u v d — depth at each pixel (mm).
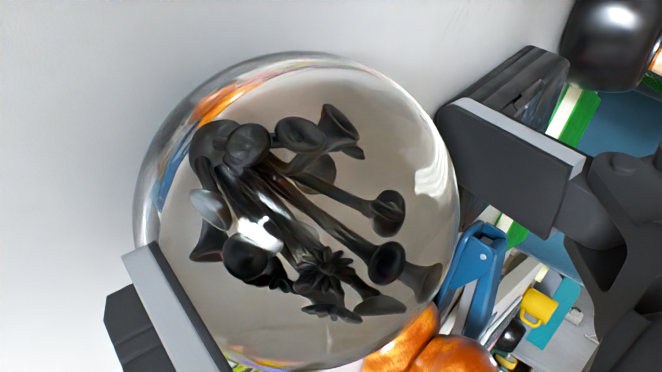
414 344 362
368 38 166
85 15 90
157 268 78
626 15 311
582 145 741
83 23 90
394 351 358
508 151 106
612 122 721
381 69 182
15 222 99
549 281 1537
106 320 75
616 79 341
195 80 118
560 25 338
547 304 1341
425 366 355
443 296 444
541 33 312
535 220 107
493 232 419
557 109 459
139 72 105
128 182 118
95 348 136
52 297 116
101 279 126
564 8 326
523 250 777
